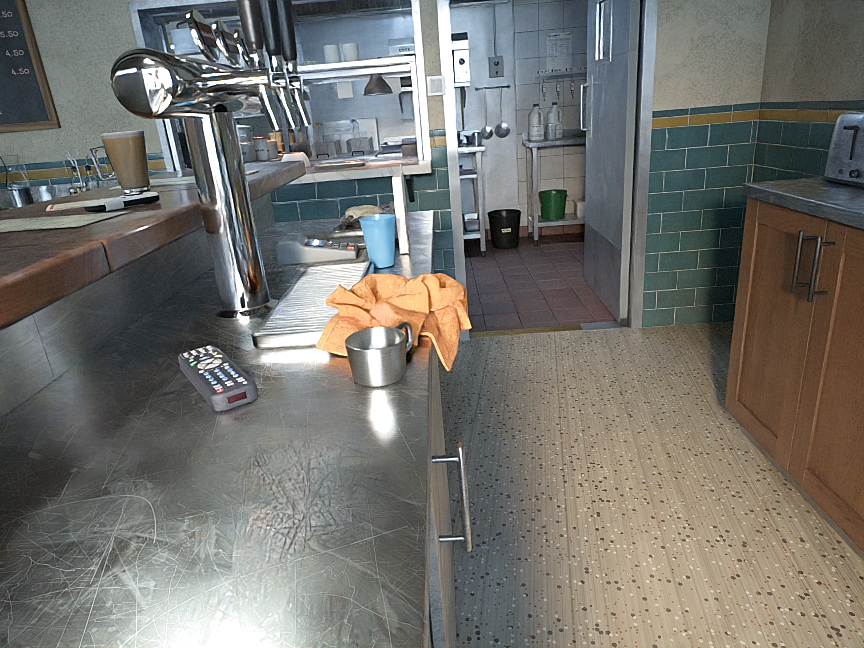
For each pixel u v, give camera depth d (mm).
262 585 394
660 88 2689
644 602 1440
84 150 2808
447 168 2824
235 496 491
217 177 868
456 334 888
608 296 3330
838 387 1460
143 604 387
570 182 5225
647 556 1581
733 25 2595
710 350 2774
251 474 520
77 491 517
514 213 5119
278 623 363
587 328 3154
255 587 393
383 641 345
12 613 388
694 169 2818
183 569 414
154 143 2793
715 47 2627
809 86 2342
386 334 706
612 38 2924
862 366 1369
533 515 1774
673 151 2787
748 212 1815
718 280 3010
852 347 1398
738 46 2625
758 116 2737
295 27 4803
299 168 1687
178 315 983
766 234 1737
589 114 3493
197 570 412
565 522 1733
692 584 1480
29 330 722
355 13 4673
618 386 2508
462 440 2203
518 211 5067
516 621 1417
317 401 643
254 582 397
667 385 2481
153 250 812
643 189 2849
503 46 4841
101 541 450
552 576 1541
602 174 3290
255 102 996
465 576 1566
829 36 2203
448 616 919
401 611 364
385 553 413
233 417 624
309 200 2884
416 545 418
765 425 1820
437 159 2809
